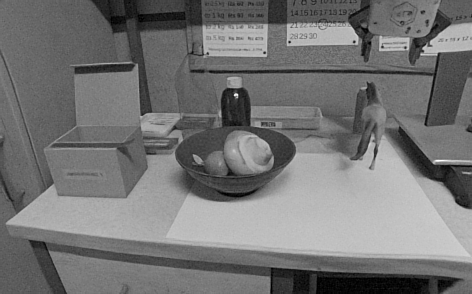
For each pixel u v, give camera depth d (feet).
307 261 1.453
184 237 1.554
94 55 2.852
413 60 1.686
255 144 1.748
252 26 2.954
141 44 3.156
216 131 2.191
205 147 2.106
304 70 3.089
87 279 1.922
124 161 1.889
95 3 2.796
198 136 2.113
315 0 2.770
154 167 2.285
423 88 2.971
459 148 1.945
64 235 1.645
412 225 1.555
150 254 1.594
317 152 2.400
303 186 1.954
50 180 2.329
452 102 2.259
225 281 1.720
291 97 3.225
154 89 3.422
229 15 2.942
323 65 2.993
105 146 1.806
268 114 3.172
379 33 1.579
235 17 2.942
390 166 2.149
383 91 3.053
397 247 1.417
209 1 2.914
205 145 2.114
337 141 2.580
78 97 2.151
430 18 1.449
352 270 1.437
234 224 1.634
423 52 2.787
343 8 2.759
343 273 1.580
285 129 2.901
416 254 1.373
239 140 1.781
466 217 1.595
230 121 2.265
